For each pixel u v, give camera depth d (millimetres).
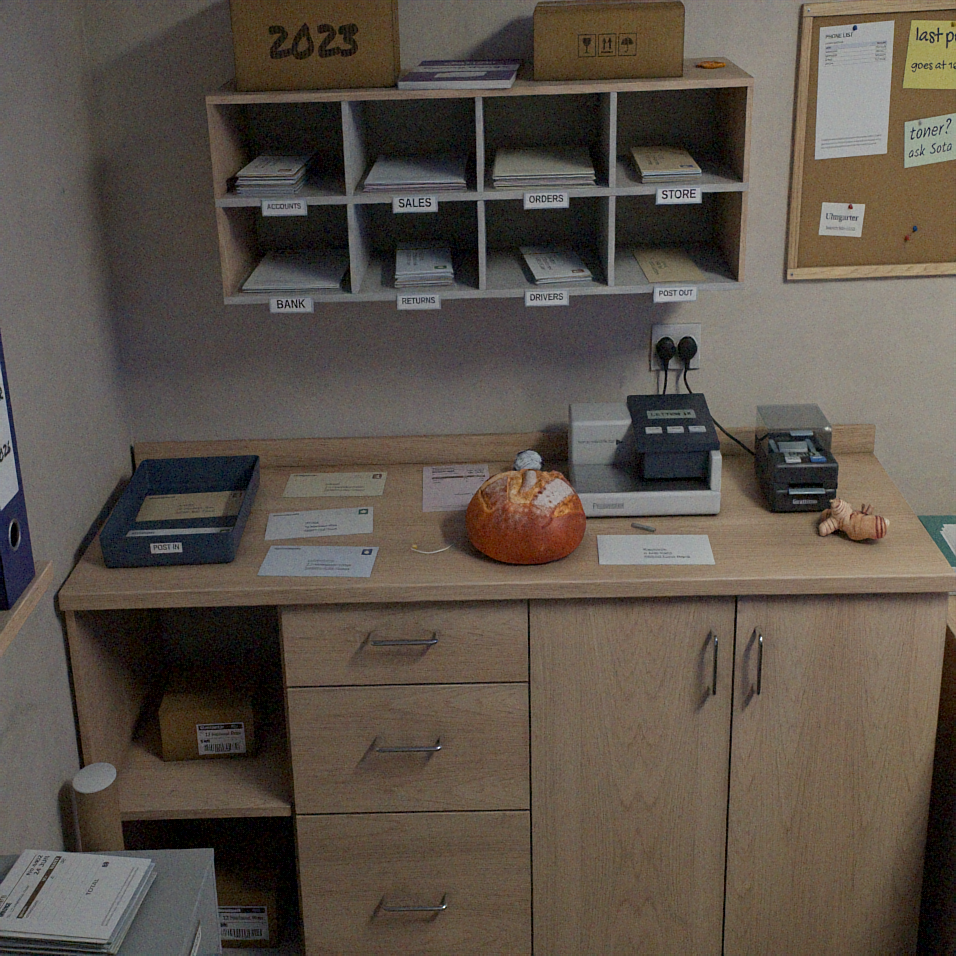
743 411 2648
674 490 2380
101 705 2392
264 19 2159
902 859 2369
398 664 2268
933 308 2573
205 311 2606
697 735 2300
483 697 2286
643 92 2433
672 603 2220
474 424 2669
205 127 2492
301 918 2465
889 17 2395
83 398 2398
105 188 2533
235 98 2164
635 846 2375
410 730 2310
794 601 2213
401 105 2450
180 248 2567
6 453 1339
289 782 2440
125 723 2537
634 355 2616
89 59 2458
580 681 2271
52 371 2240
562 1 2326
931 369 2612
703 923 2424
